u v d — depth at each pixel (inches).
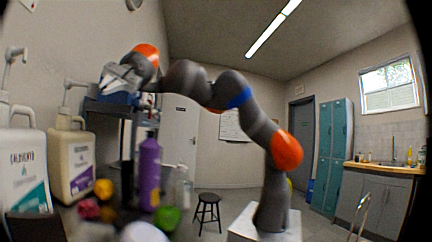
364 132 45.76
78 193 11.10
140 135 59.34
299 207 76.70
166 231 11.60
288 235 18.05
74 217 8.09
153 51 17.78
